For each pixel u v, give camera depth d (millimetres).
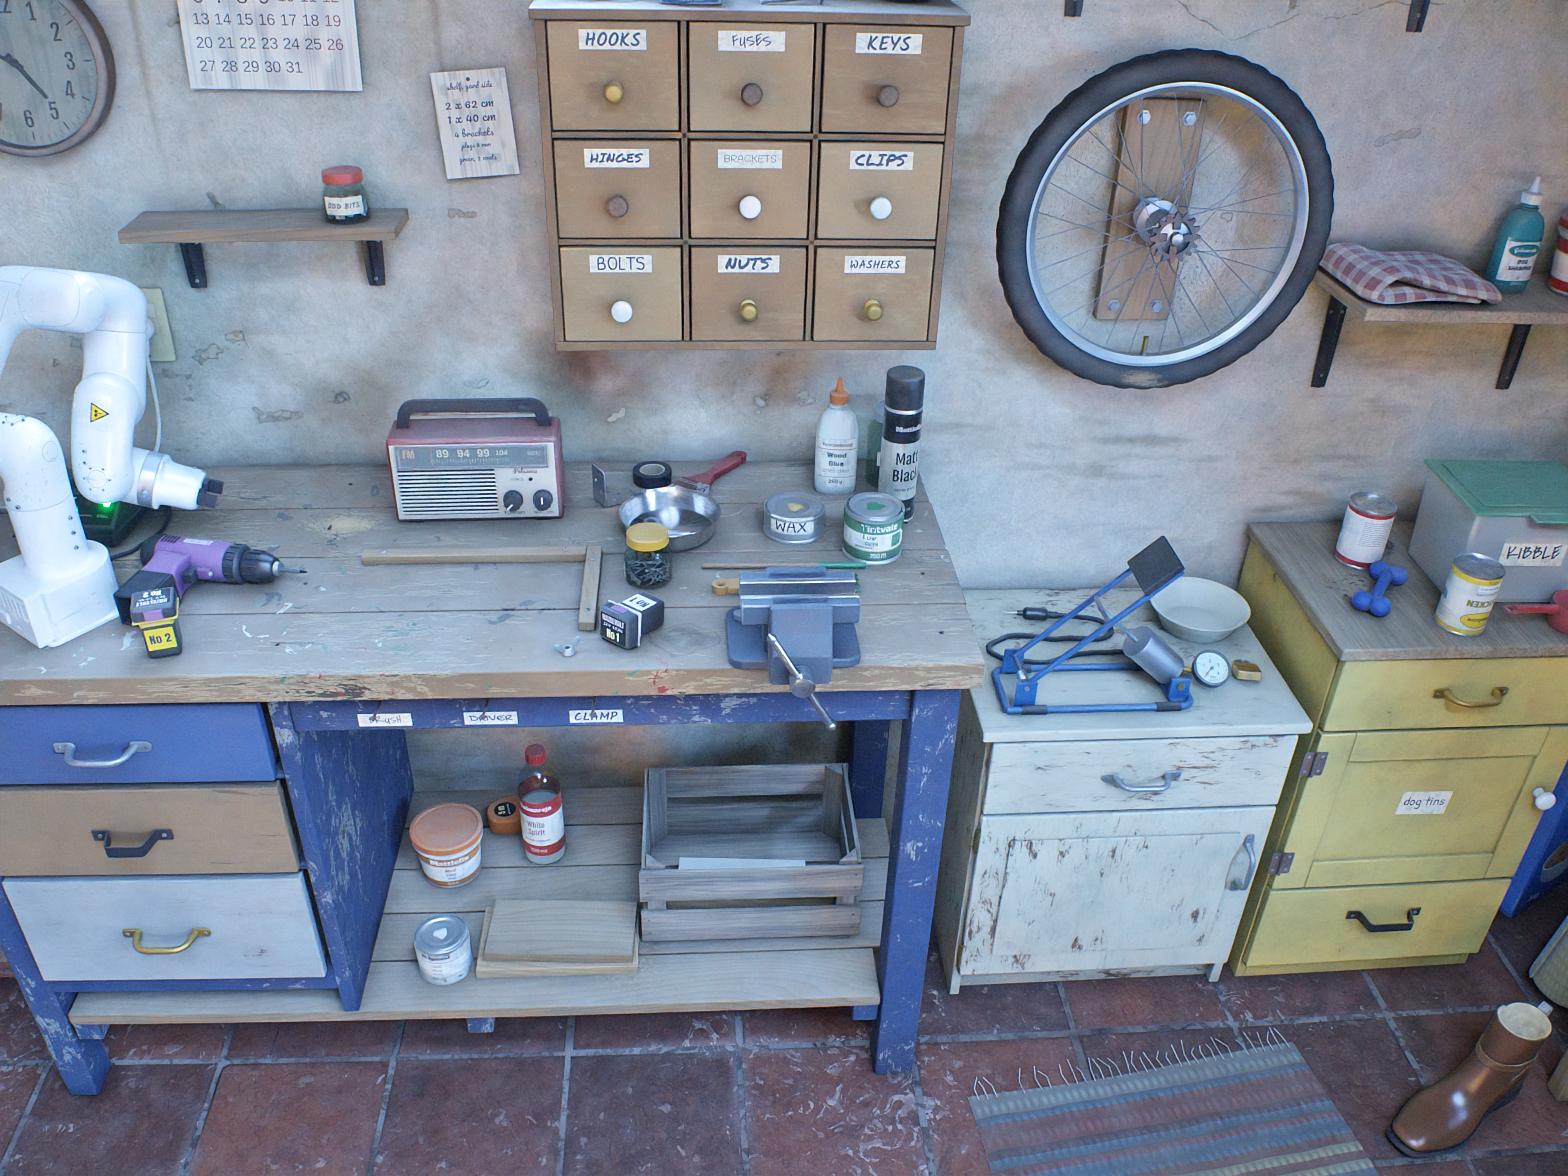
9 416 1558
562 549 1846
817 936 2156
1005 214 1838
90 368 1677
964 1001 2297
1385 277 1848
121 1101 2061
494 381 2039
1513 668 1975
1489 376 2151
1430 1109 2060
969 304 2023
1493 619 2005
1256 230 1987
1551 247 2031
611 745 2453
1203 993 2323
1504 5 1820
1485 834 2182
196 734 1660
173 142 1804
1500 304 1897
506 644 1667
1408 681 1973
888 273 1800
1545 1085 2154
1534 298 1928
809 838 2342
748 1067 2167
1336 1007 2298
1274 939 2277
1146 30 1814
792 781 2287
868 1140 2053
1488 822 2167
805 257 1780
